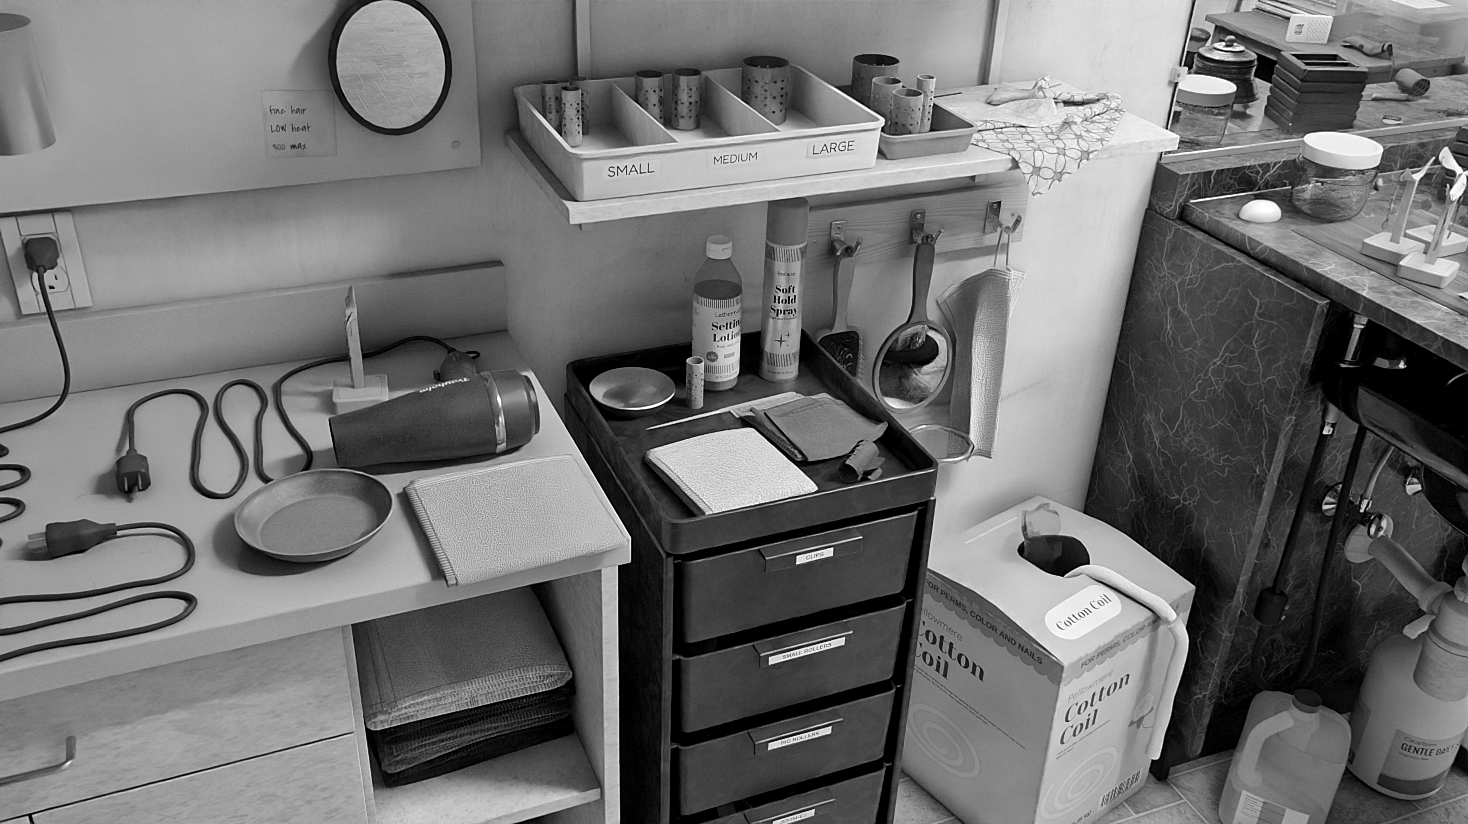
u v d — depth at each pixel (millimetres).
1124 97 1913
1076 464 2246
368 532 1289
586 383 1720
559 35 1549
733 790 1643
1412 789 2207
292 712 1276
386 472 1391
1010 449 2168
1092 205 1987
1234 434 1930
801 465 1564
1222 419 1947
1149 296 2052
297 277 1566
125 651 1147
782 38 1661
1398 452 2068
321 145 1488
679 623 1492
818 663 1592
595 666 1464
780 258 1653
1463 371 1816
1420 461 1711
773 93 1582
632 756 1699
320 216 1542
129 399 1505
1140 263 2059
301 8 1412
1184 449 2036
